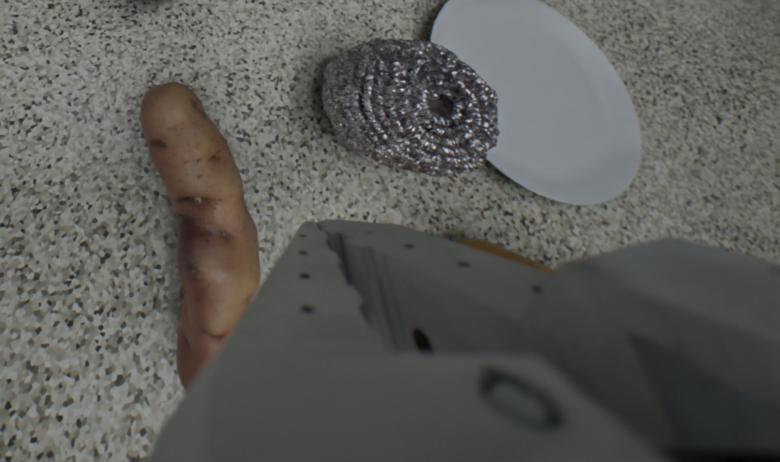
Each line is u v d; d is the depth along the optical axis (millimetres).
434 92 150
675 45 264
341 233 67
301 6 221
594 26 258
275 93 192
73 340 134
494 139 142
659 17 275
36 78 174
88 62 182
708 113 239
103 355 133
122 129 170
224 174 138
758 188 219
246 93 189
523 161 193
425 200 180
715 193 212
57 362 130
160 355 136
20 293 137
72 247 146
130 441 124
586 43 233
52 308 137
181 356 120
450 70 150
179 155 133
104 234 150
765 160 230
